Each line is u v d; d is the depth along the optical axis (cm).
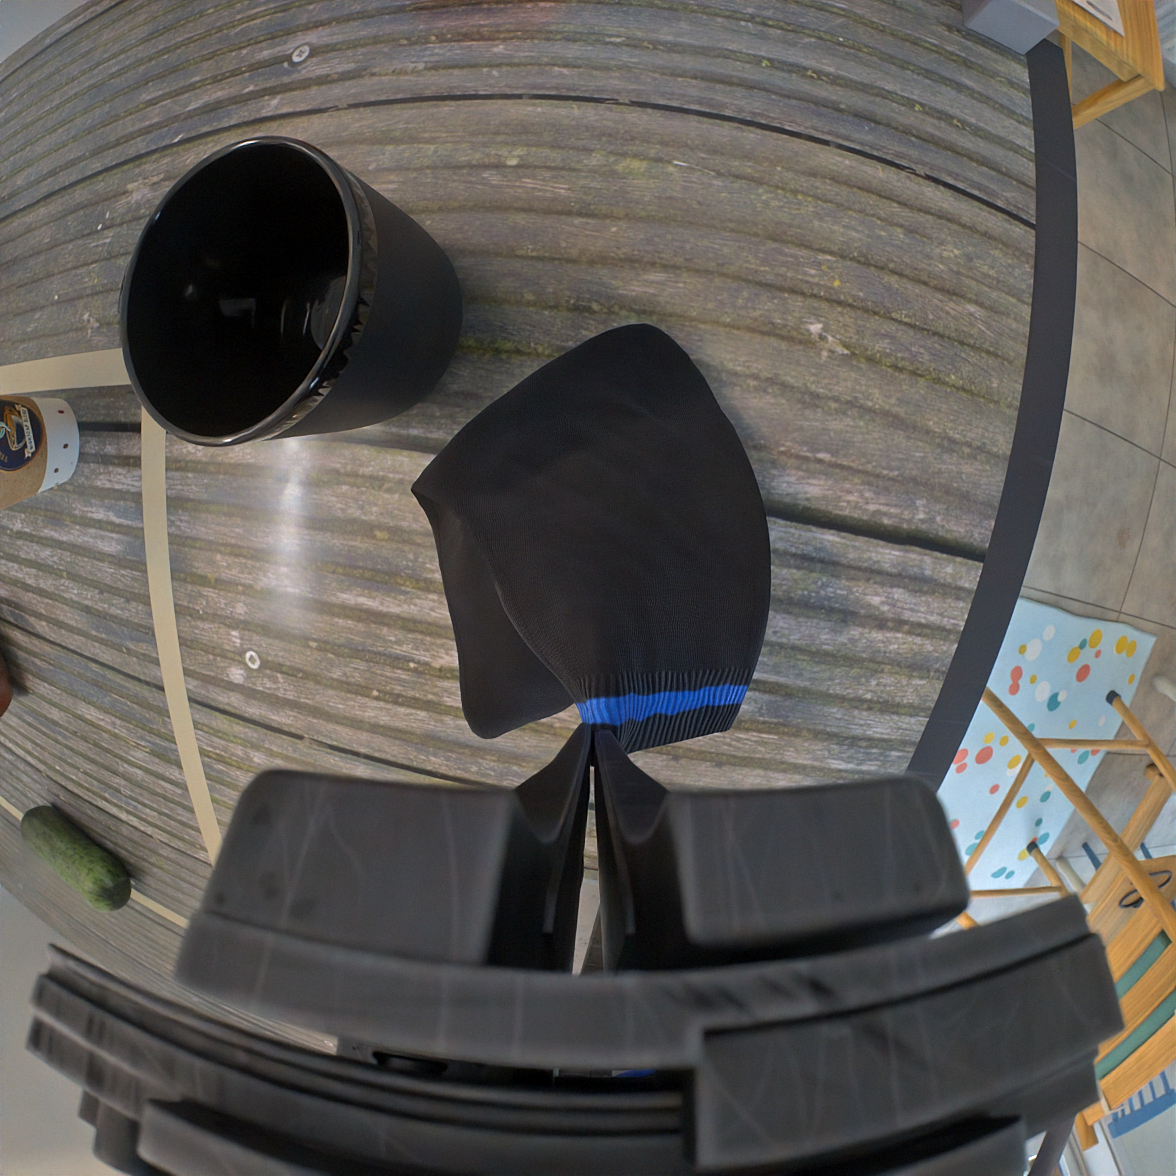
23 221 19.0
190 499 23.6
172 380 13.1
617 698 13.7
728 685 16.7
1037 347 17.8
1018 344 17.7
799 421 20.0
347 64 16.4
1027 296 16.9
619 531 16.2
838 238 17.6
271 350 18.5
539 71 16.4
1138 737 85.7
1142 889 48.9
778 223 17.7
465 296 19.8
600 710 13.4
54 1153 19.2
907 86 14.6
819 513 21.0
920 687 22.8
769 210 17.6
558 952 6.1
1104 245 71.1
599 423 17.5
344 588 24.1
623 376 18.4
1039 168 14.9
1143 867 51.8
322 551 23.7
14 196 18.3
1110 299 74.9
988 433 19.1
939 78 14.1
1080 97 58.5
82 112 16.6
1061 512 91.6
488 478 18.1
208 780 29.4
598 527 16.1
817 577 21.8
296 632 25.1
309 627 24.9
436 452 21.8
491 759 26.1
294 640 25.3
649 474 17.0
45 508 25.0
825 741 24.1
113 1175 21.5
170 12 14.5
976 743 109.6
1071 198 15.0
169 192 10.0
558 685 18.7
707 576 16.7
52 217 19.0
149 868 34.6
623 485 16.7
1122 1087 31.6
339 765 27.4
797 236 17.8
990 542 20.7
